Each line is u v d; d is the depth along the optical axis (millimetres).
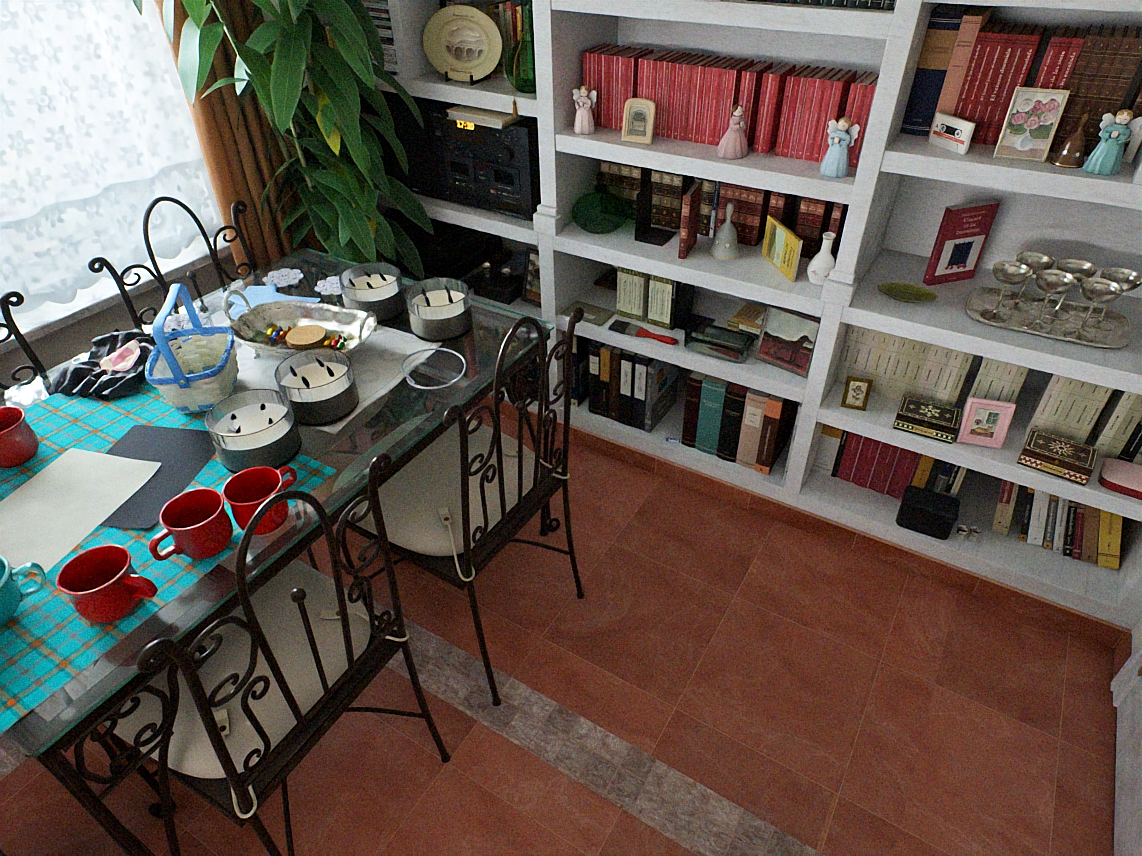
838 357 2073
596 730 1808
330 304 1816
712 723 1818
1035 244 1922
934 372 1992
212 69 2019
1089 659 1952
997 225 1943
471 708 1858
